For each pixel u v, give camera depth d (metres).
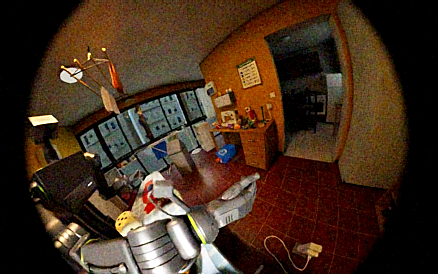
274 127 1.344
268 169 1.284
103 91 0.576
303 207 0.561
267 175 1.190
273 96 1.114
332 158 0.770
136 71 1.006
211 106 3.300
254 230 0.601
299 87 2.084
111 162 1.414
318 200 0.514
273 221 0.605
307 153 1.155
